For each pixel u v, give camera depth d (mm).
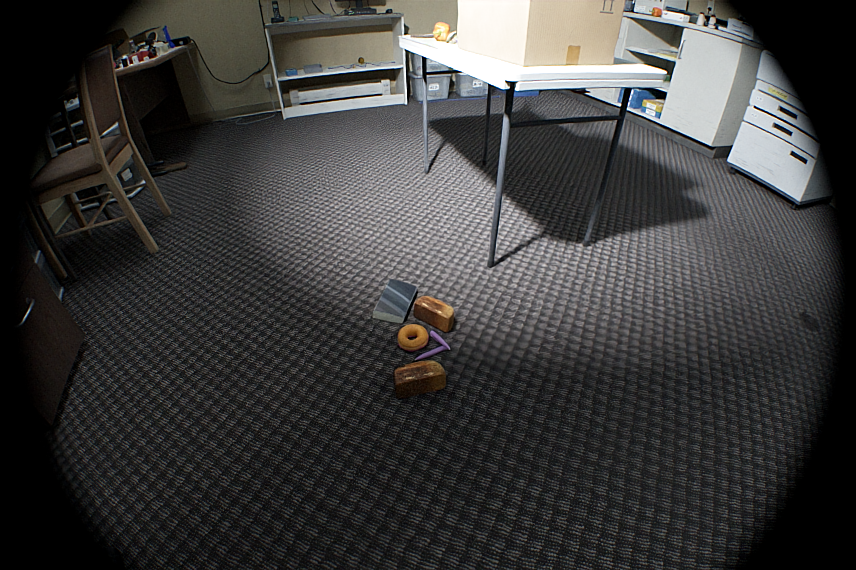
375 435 956
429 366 1036
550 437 942
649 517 774
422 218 1814
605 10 961
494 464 892
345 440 946
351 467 891
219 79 3182
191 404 1024
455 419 988
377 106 3493
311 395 1051
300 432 963
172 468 874
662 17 2525
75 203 1672
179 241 1707
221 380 1091
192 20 2795
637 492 821
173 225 1831
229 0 2801
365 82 3625
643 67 1099
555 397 1033
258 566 715
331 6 3013
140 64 1941
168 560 705
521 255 1561
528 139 2691
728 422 941
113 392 1046
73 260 1621
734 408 973
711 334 1195
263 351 1179
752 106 1986
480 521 792
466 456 910
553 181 2123
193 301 1370
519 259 1540
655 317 1265
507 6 973
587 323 1251
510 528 778
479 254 1572
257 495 834
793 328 1198
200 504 810
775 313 1262
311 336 1226
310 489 849
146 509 788
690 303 1316
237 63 3150
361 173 2248
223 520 785
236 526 777
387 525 788
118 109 1495
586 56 1037
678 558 699
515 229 1722
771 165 1965
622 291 1375
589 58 1044
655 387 1045
